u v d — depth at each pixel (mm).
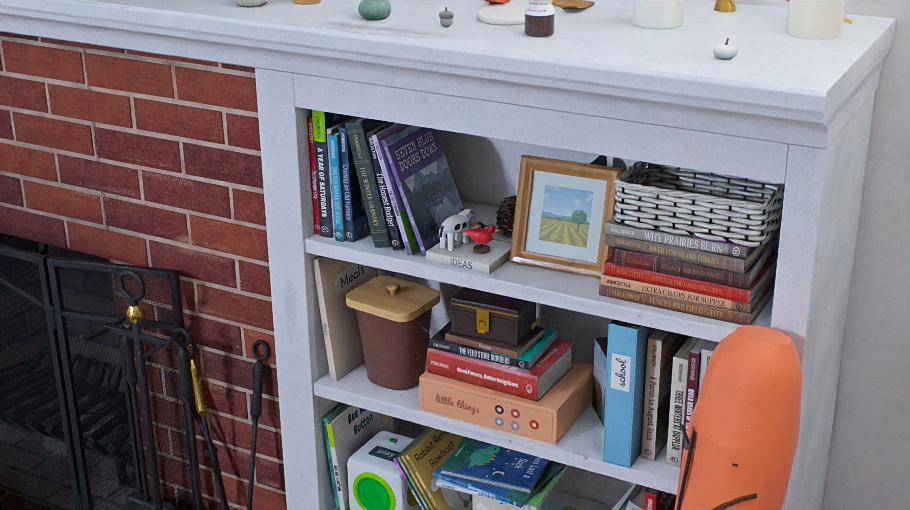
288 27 1840
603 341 2092
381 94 1946
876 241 1976
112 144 2290
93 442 2492
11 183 2457
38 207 2446
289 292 2184
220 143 2166
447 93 1866
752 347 1684
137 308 2204
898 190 1932
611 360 1922
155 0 2007
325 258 2177
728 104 1579
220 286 2292
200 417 2438
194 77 2141
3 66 2357
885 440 2089
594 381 2128
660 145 1754
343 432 2313
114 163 2309
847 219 1876
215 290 2297
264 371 2287
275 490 2416
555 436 2037
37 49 2294
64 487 2574
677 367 1916
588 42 1732
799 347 1763
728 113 1650
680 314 1854
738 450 1692
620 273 1885
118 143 2282
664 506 2054
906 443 2073
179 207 2266
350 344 2267
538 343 2099
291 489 2358
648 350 1930
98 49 2223
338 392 2217
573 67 1642
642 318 1870
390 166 2024
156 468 2337
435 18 1873
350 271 2248
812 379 1862
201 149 2191
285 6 1958
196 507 2476
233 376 2354
